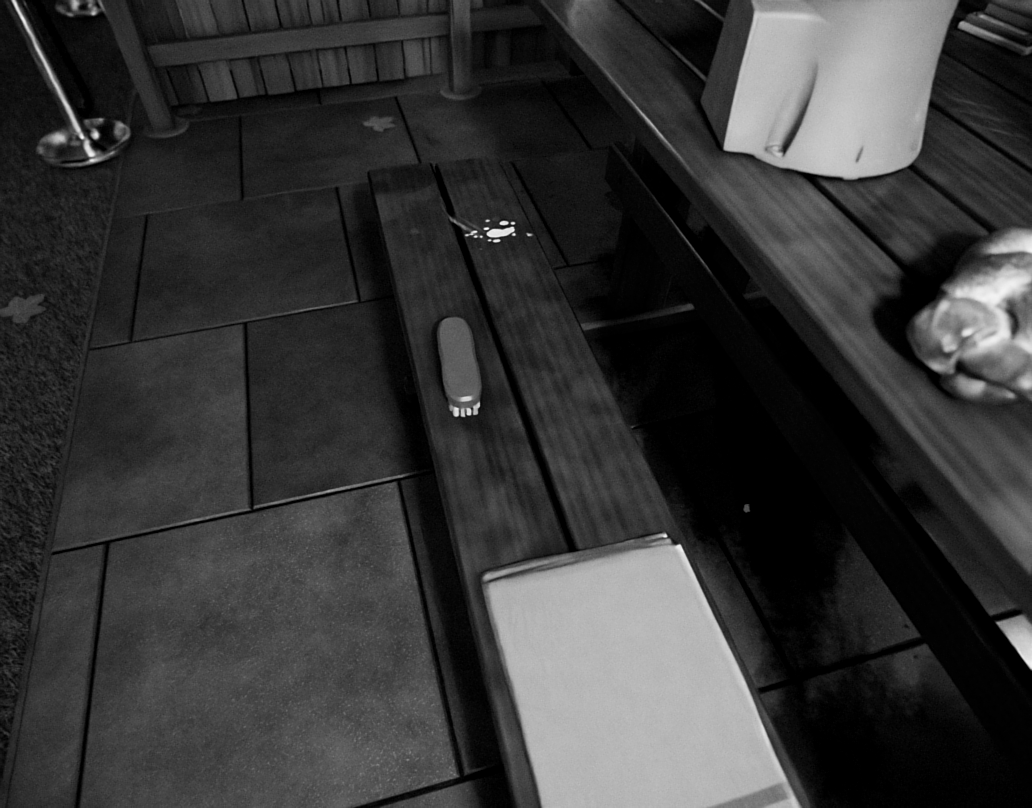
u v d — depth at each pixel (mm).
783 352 966
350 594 1231
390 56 2440
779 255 651
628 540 797
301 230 1971
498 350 1011
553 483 853
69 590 1234
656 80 904
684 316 1668
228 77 2350
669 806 602
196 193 2104
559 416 922
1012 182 737
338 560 1276
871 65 672
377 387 1564
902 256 650
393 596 1228
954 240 667
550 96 2533
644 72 920
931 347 518
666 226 1196
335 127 2380
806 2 678
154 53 2200
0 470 1424
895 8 636
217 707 1100
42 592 1229
